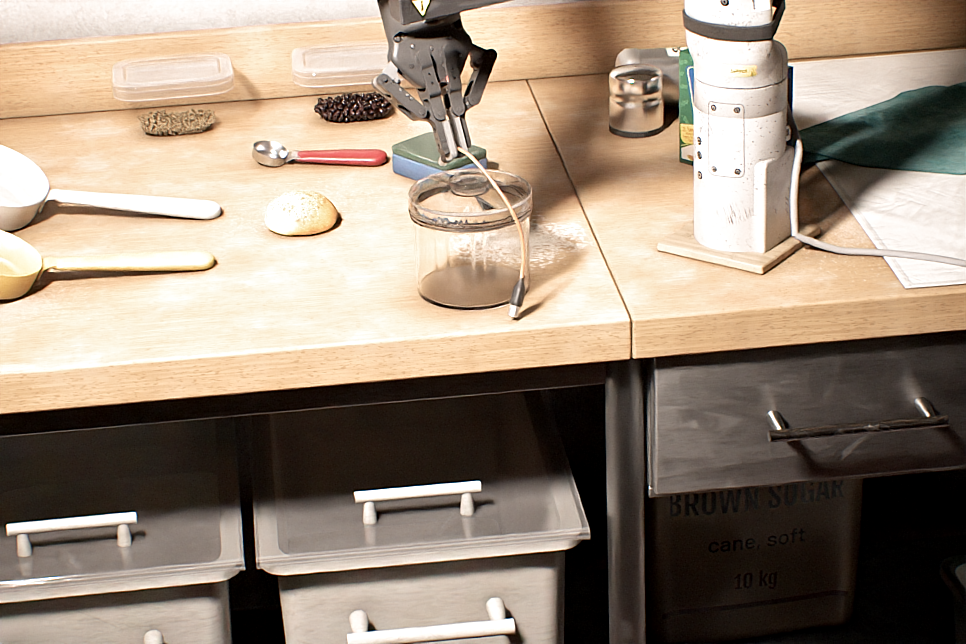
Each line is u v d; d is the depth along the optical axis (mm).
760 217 2300
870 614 3016
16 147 2706
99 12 2808
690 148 2560
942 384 2295
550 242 2385
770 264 2297
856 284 2259
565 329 2203
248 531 3127
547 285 2285
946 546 3166
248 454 3080
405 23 2104
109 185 2582
